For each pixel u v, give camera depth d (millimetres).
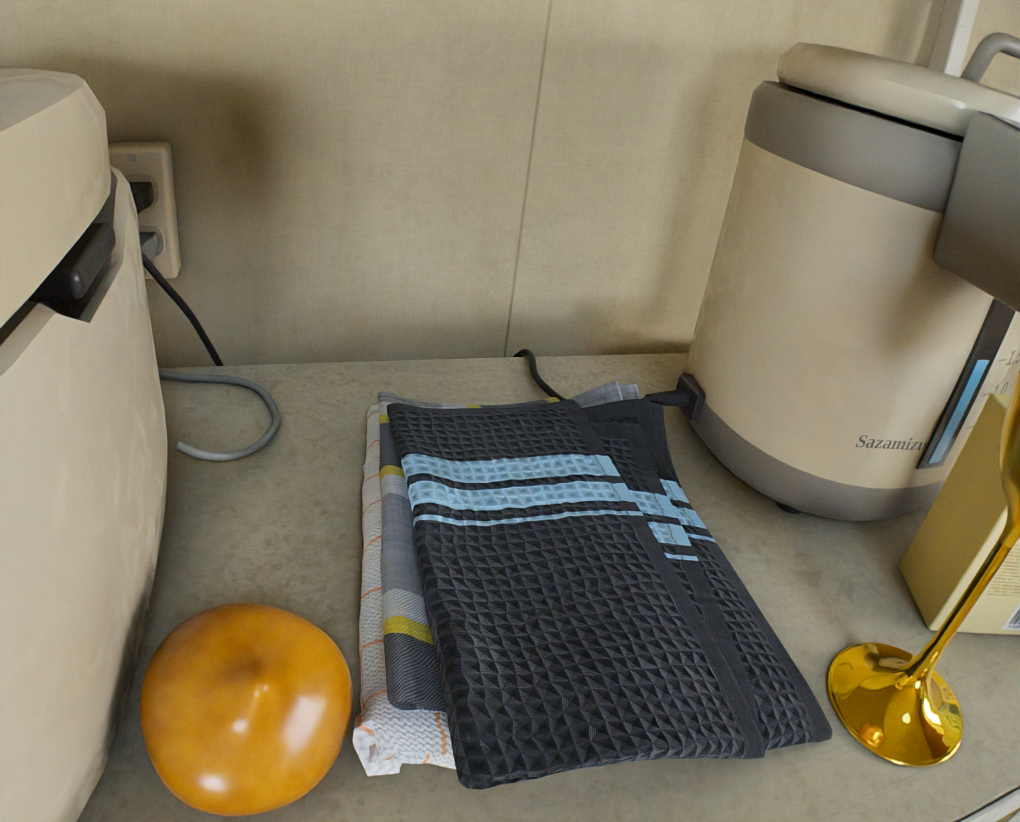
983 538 297
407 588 284
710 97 517
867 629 327
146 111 415
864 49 526
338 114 453
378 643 270
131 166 411
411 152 481
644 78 496
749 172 381
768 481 397
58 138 171
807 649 313
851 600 344
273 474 378
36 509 157
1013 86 584
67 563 174
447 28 442
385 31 432
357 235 503
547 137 502
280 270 500
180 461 376
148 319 290
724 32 491
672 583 311
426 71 454
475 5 438
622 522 339
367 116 459
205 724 196
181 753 191
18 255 144
